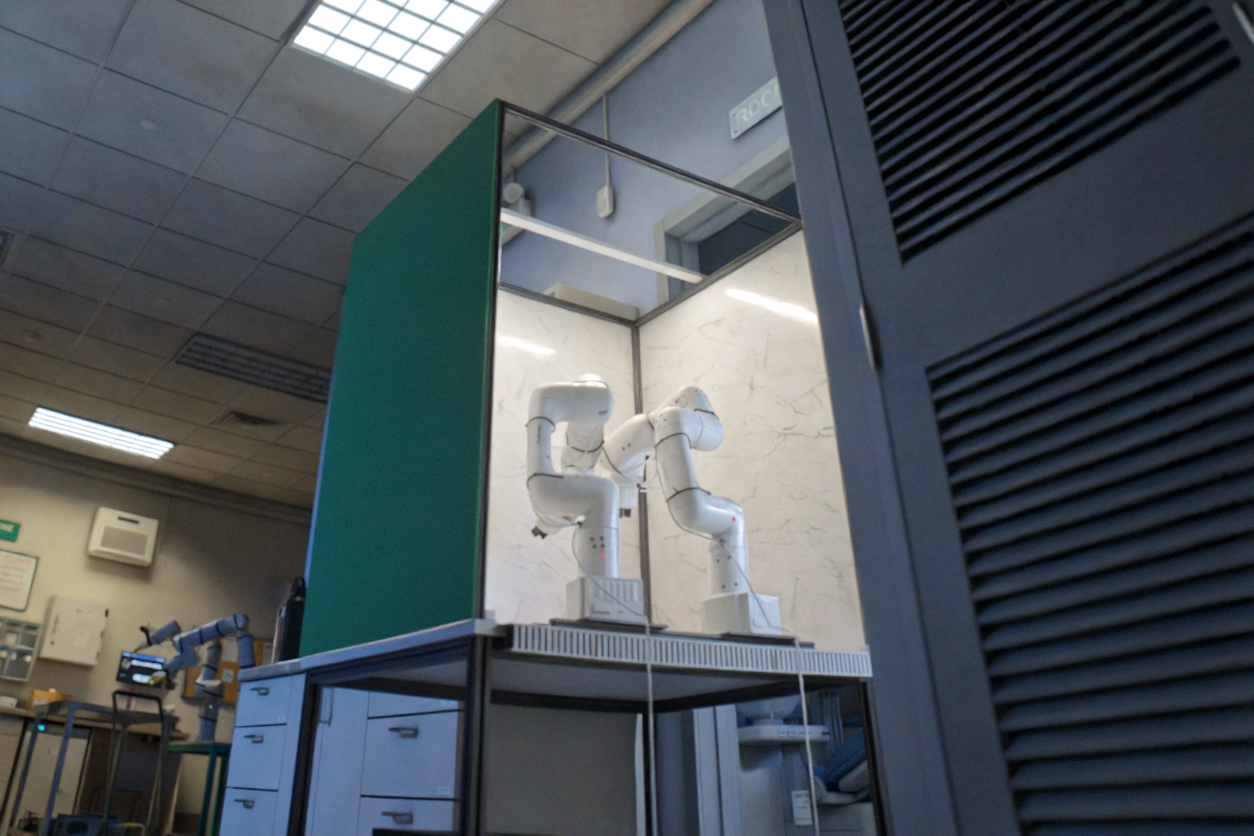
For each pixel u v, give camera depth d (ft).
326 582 6.489
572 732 7.193
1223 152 3.064
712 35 11.176
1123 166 3.385
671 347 9.280
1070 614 2.915
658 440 6.611
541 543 7.928
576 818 6.782
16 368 22.374
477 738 4.460
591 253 11.552
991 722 2.922
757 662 5.383
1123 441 2.981
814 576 6.714
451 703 6.957
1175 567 2.680
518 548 7.794
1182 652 2.584
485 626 4.812
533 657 4.867
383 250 7.994
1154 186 3.245
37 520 25.628
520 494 8.111
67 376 22.508
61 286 18.774
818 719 14.325
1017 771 2.813
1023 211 3.695
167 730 17.378
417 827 6.635
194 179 15.554
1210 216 3.021
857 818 8.950
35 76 13.704
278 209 16.135
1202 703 2.452
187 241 17.096
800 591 6.760
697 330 9.049
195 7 12.535
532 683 6.469
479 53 13.030
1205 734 2.414
